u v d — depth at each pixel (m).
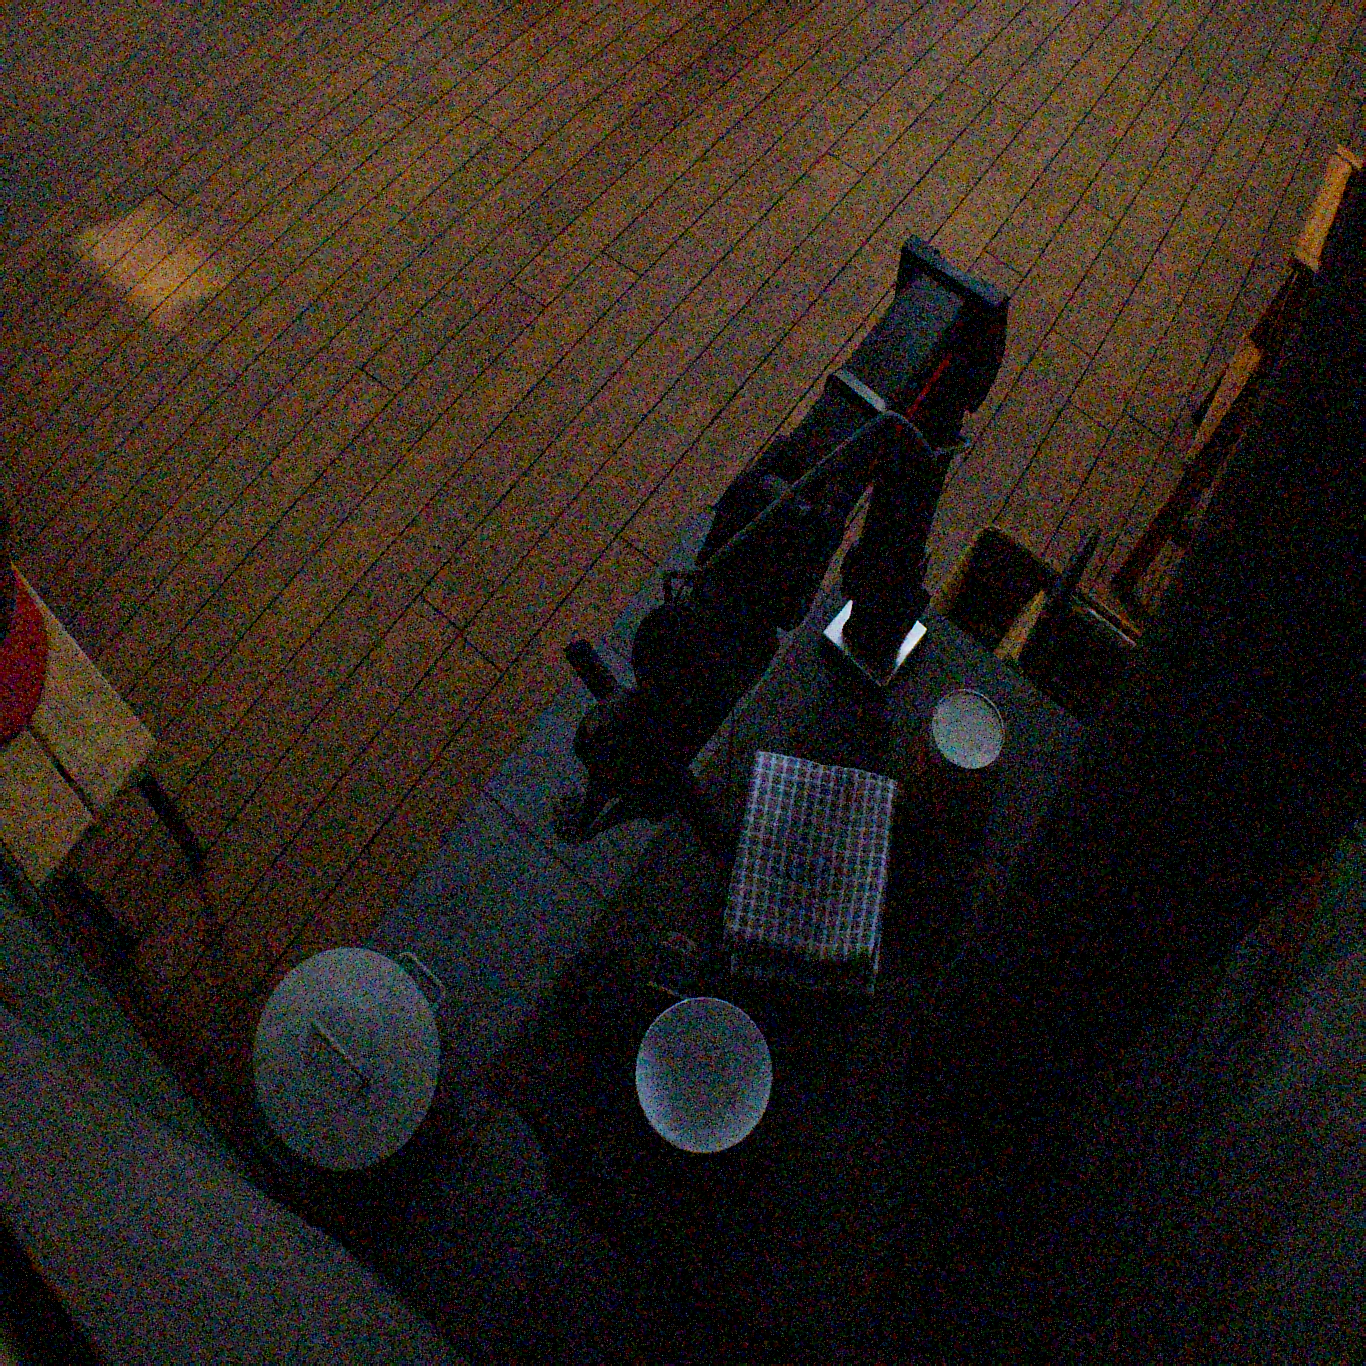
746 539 0.768
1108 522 2.195
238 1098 1.696
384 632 2.058
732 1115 1.027
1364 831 1.651
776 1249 0.992
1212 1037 1.754
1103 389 2.344
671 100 2.712
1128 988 0.709
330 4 2.927
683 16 2.879
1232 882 0.575
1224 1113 1.533
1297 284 1.549
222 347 2.354
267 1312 0.661
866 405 0.800
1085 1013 0.761
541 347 2.349
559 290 2.420
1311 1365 0.828
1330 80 2.971
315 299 2.411
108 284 2.450
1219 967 1.105
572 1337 1.560
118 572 2.106
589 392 2.298
